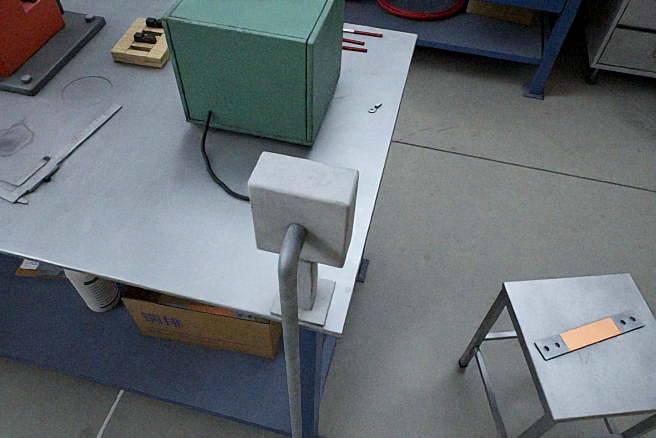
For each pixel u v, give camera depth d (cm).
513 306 110.2
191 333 125.3
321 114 82.4
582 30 263.2
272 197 47.5
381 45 101.4
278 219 50.0
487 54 220.9
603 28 219.8
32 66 91.4
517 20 232.8
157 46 95.3
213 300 64.3
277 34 67.3
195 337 126.9
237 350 128.7
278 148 82.0
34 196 74.3
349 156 81.3
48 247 68.7
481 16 237.0
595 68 231.8
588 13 246.5
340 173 48.0
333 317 63.3
